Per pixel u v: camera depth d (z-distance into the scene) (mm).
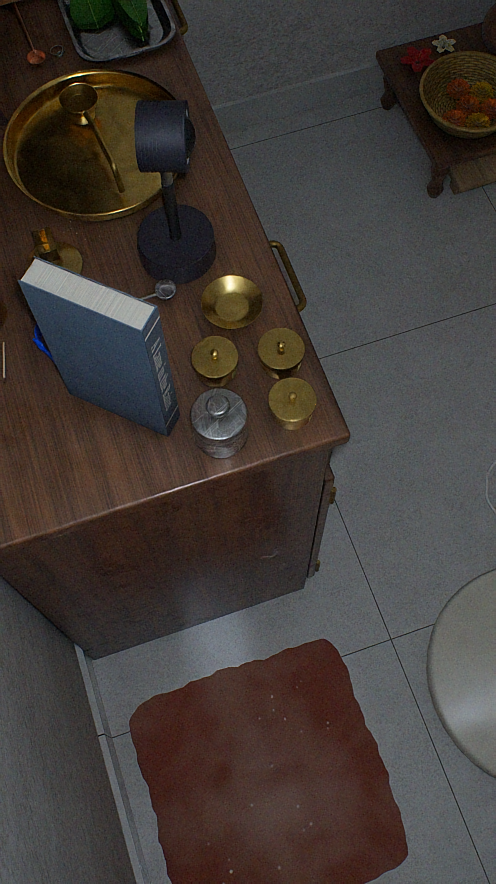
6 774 861
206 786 1543
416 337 1886
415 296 1926
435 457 1777
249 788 1540
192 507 1064
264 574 1476
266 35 1905
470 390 1834
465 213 2009
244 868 1491
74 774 1194
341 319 1907
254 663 1624
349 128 2112
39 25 1250
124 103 1189
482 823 1512
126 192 1131
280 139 2103
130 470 982
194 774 1551
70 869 998
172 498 986
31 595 1162
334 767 1551
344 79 2084
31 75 1213
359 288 1936
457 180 1974
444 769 1547
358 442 1793
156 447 992
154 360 843
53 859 937
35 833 898
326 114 2130
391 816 1518
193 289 1073
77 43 1216
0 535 955
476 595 1631
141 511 1019
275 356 997
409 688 1602
